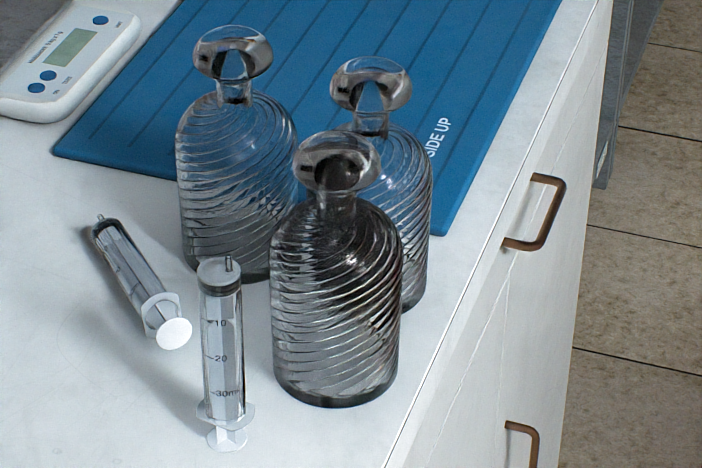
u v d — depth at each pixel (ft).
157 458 3.112
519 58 4.265
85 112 4.039
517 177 3.889
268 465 3.100
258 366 3.327
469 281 3.565
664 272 8.452
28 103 3.997
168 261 3.605
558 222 5.231
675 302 8.255
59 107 4.002
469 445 4.432
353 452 3.130
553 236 5.185
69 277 3.556
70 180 3.852
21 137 3.997
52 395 3.251
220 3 4.488
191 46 4.299
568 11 4.530
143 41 4.376
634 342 8.003
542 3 4.504
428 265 3.601
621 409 7.616
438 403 3.869
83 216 3.737
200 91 4.120
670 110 9.710
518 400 5.178
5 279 3.548
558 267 5.454
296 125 3.997
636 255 8.566
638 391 7.716
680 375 7.810
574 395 7.690
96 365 3.325
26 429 3.173
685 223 8.798
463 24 4.406
